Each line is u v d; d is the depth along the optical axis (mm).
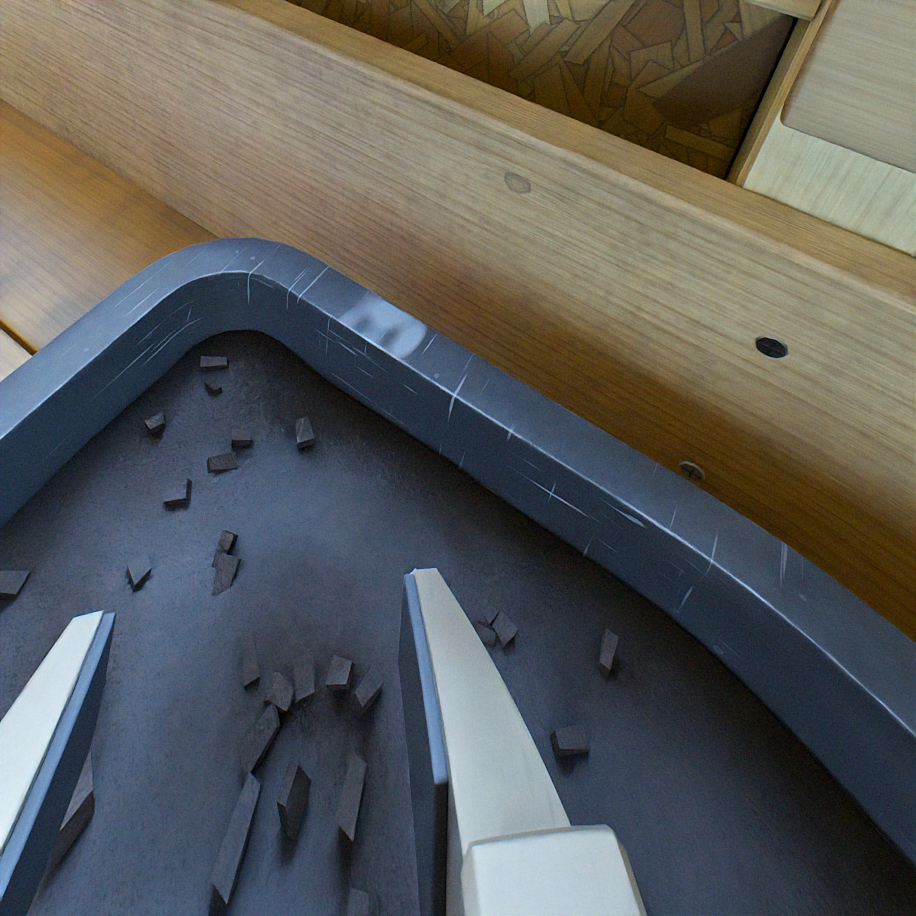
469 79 228
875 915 140
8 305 313
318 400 195
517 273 236
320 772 138
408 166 241
